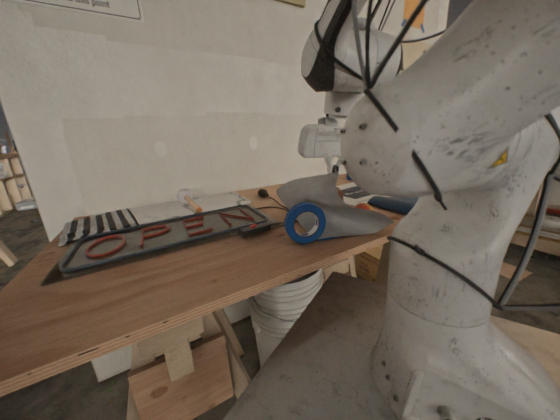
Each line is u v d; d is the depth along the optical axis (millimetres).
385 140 179
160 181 961
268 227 607
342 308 470
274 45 1086
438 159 177
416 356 265
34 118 743
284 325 819
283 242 547
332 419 288
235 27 986
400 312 280
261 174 1186
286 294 788
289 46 1123
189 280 416
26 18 693
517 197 222
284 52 1117
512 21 142
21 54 702
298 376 341
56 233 827
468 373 244
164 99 910
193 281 413
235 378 529
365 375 338
